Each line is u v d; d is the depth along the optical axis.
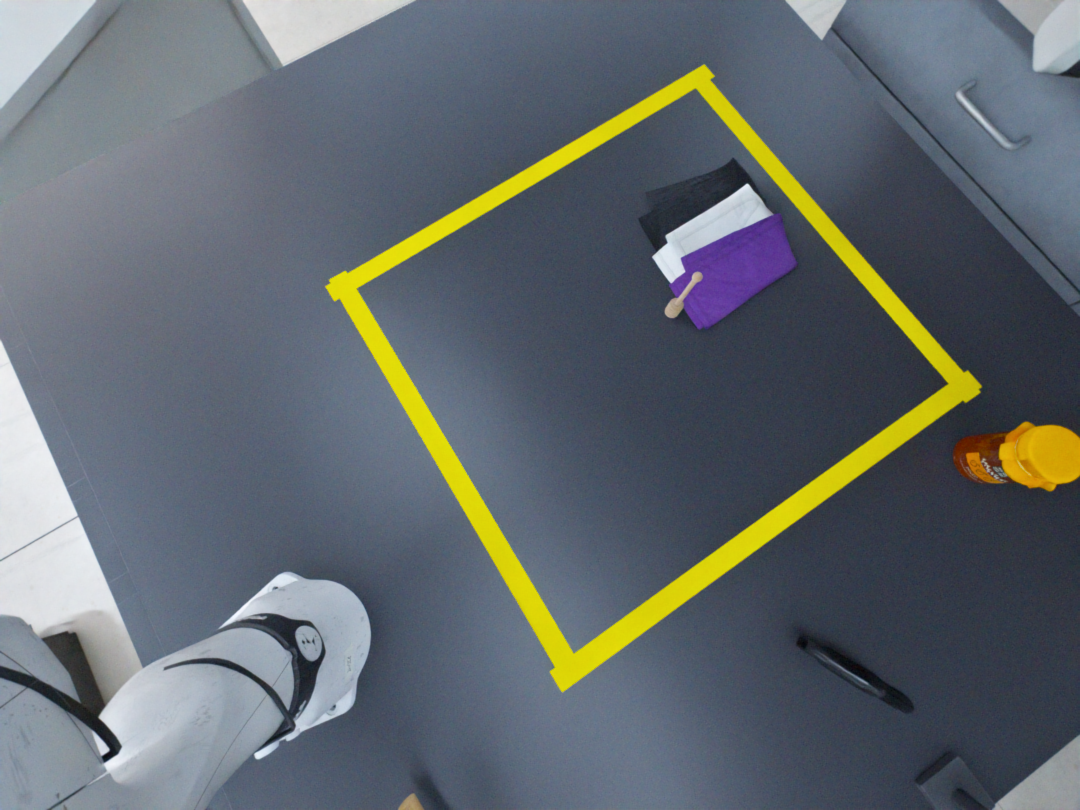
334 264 0.641
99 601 1.309
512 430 0.594
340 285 0.634
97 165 0.672
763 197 0.661
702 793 0.513
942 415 0.598
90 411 0.600
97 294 0.632
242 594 0.555
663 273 0.635
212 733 0.309
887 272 0.638
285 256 0.643
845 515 0.573
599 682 0.535
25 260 0.642
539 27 0.720
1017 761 0.520
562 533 0.568
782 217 0.655
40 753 0.225
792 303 0.629
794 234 0.649
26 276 0.637
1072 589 0.556
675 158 0.674
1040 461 0.489
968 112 0.725
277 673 0.390
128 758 0.297
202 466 0.585
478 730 0.526
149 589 0.556
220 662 0.348
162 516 0.573
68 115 0.826
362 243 0.647
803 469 0.584
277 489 0.580
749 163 0.672
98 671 1.274
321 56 0.710
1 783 0.209
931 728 0.526
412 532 0.569
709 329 0.621
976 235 0.648
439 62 0.708
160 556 0.564
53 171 0.842
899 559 0.562
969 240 0.647
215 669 0.343
